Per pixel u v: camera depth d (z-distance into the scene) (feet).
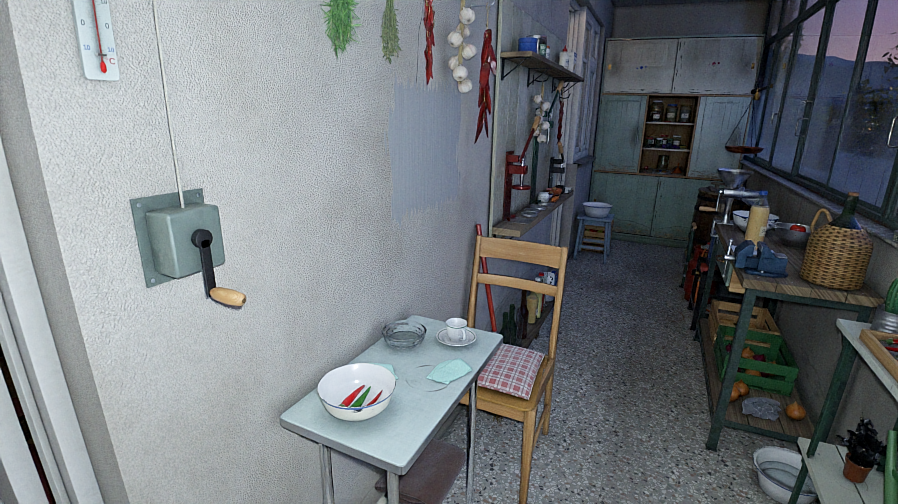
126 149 2.026
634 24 16.240
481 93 5.351
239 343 2.809
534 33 7.353
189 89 2.261
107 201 1.985
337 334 3.747
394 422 3.125
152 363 2.293
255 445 3.056
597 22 14.232
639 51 14.921
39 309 2.057
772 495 5.274
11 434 2.307
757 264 5.527
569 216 14.037
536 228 9.793
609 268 13.738
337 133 3.373
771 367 6.515
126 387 2.182
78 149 1.846
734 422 5.903
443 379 3.621
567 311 10.630
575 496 5.375
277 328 3.099
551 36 8.386
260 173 2.768
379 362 3.888
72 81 1.784
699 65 14.227
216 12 2.325
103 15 1.824
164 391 2.377
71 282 1.895
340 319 3.756
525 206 8.369
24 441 2.367
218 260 2.348
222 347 2.693
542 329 9.707
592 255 15.018
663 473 5.728
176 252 2.124
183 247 2.153
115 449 2.166
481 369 3.890
